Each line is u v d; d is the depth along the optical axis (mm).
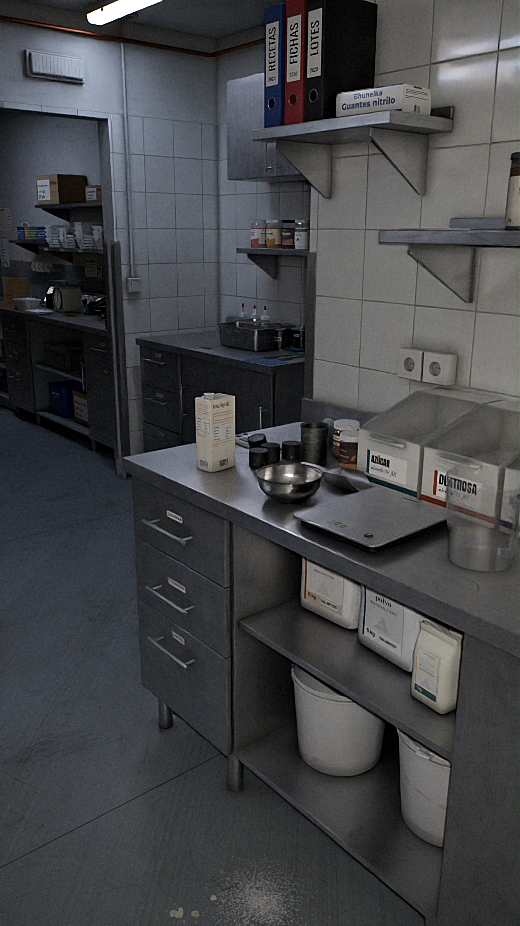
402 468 1825
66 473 4929
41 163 6566
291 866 1896
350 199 2243
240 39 4359
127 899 1800
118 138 4268
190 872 1877
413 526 1587
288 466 1883
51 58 3891
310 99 1986
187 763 2260
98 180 5877
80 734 2386
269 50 2069
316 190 2342
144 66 4272
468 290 1960
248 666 2013
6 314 6128
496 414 1912
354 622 1891
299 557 2042
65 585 3382
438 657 1548
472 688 1345
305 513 1655
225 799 2118
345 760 1944
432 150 1995
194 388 4217
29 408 6120
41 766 2243
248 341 4039
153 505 2113
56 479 4810
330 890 1828
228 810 2078
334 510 1674
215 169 4716
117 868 1887
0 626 3030
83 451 5419
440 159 1981
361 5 1972
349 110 1939
